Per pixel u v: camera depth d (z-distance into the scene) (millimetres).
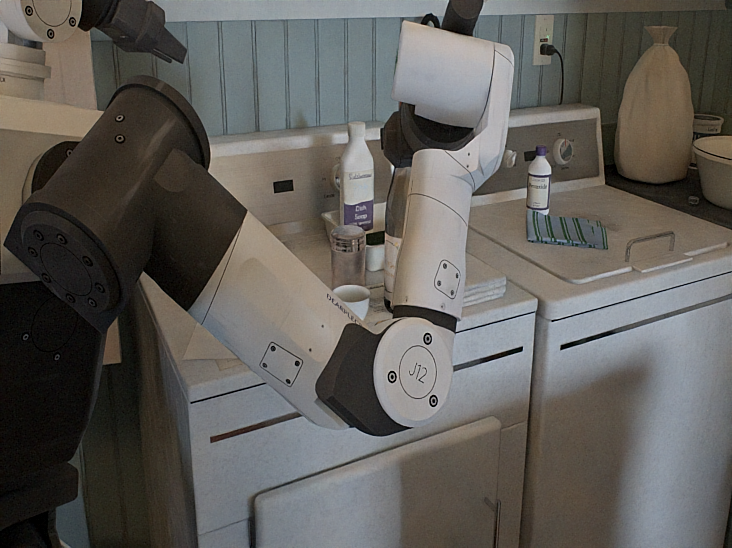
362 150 1529
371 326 664
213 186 583
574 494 1482
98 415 1690
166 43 1048
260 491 1143
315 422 623
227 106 1658
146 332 1399
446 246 663
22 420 661
